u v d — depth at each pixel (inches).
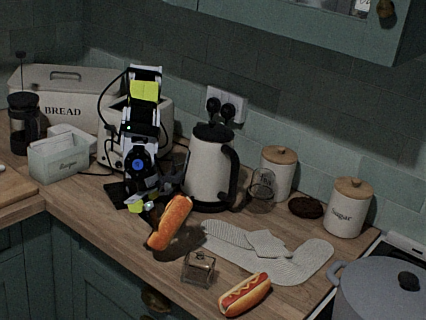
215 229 50.99
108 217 51.00
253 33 57.50
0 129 65.77
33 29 70.17
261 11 41.45
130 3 68.75
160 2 65.15
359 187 51.67
